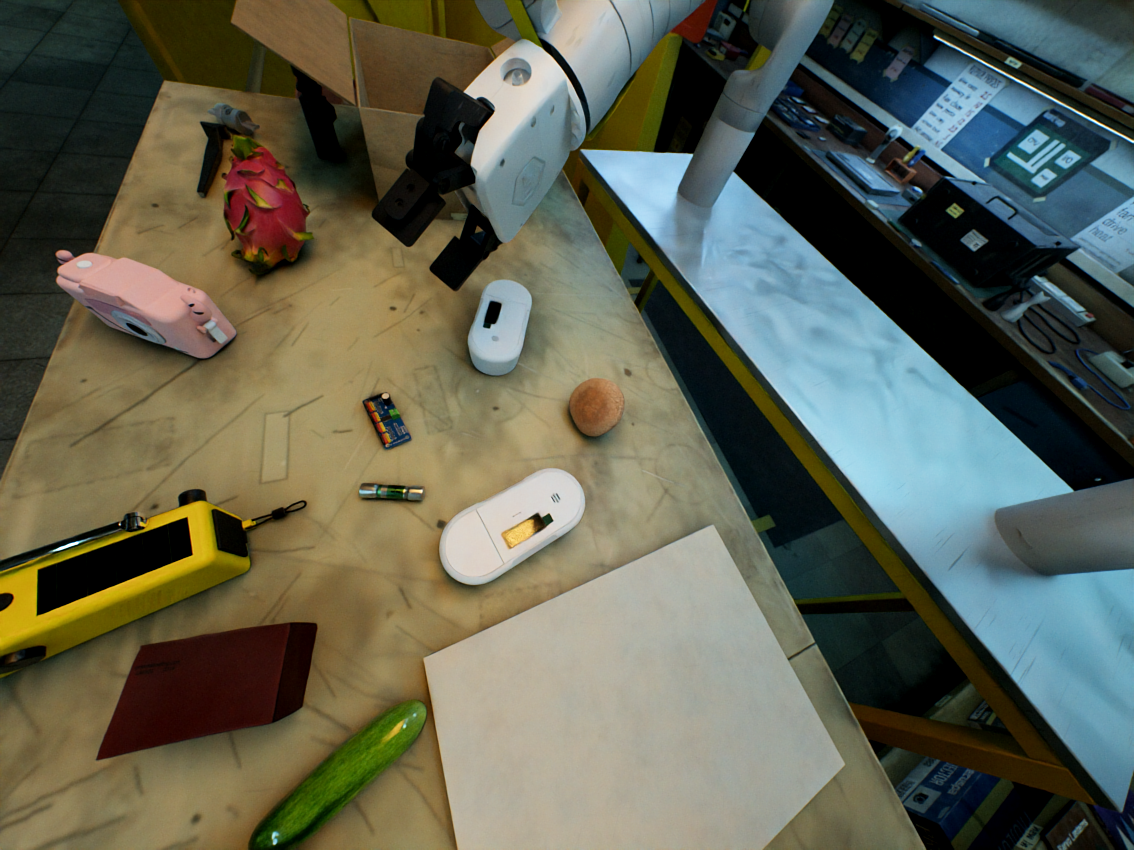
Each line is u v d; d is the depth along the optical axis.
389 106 0.614
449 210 0.530
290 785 0.223
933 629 0.431
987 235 1.315
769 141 2.598
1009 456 0.579
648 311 1.996
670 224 0.694
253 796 0.217
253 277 0.405
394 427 0.352
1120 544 0.394
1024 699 0.373
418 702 0.241
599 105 0.269
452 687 0.256
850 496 0.473
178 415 0.314
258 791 0.218
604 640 0.295
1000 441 0.594
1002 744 0.412
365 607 0.277
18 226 1.340
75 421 0.292
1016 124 1.566
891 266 1.895
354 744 0.219
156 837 0.201
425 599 0.289
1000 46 1.421
